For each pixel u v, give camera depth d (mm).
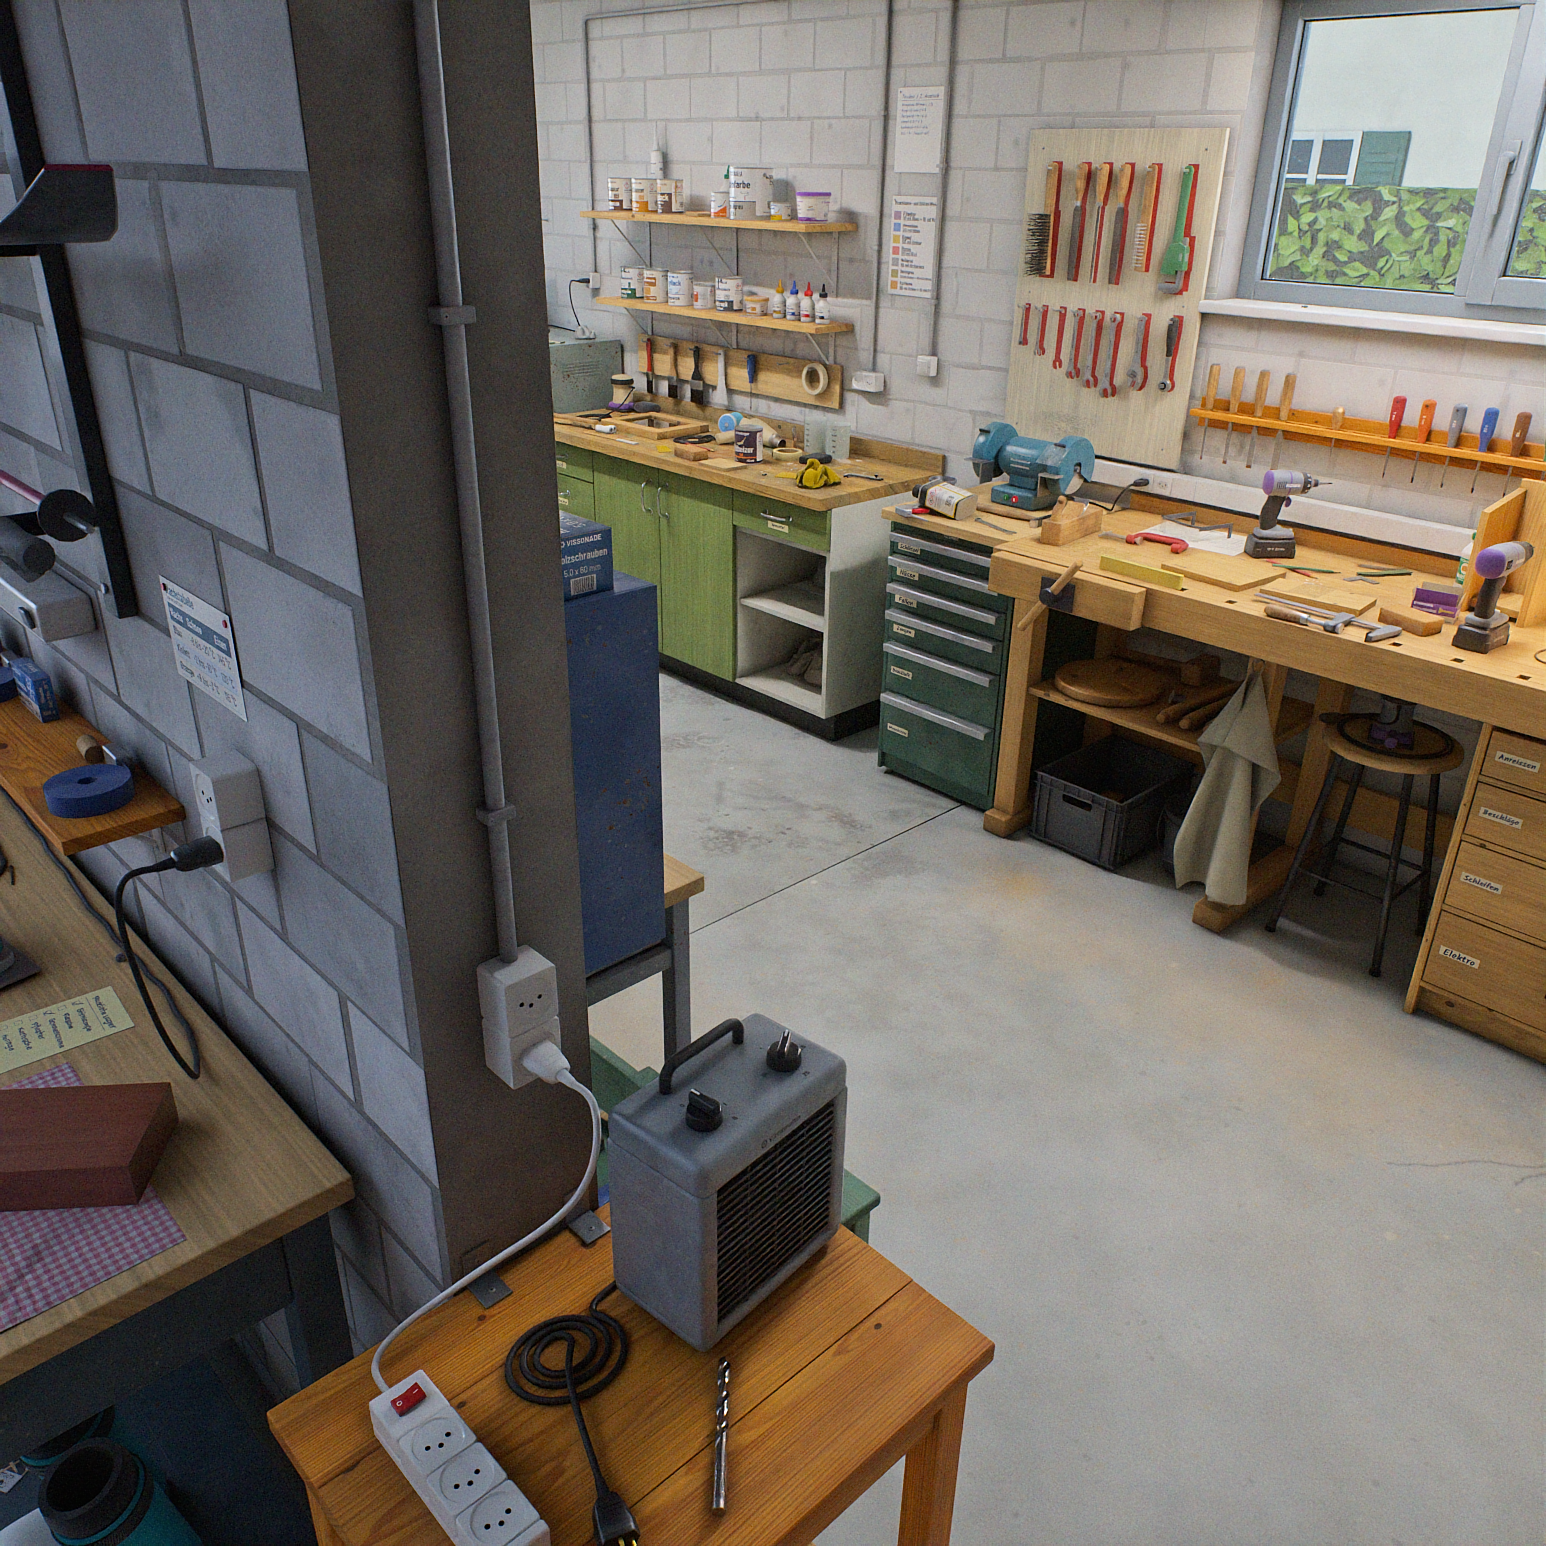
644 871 1343
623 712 1249
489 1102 1207
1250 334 3452
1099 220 3638
